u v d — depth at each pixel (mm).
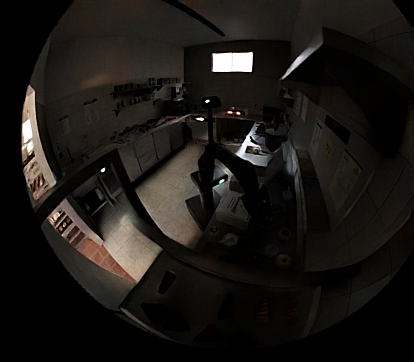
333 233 320
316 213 420
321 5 421
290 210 849
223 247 604
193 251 218
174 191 2102
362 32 189
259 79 3271
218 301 183
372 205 184
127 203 1630
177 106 3262
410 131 88
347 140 385
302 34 1184
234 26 2063
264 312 123
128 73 2007
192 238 1344
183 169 2714
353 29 235
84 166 124
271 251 550
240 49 3071
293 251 544
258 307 156
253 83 3362
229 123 4035
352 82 145
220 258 513
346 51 85
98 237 750
